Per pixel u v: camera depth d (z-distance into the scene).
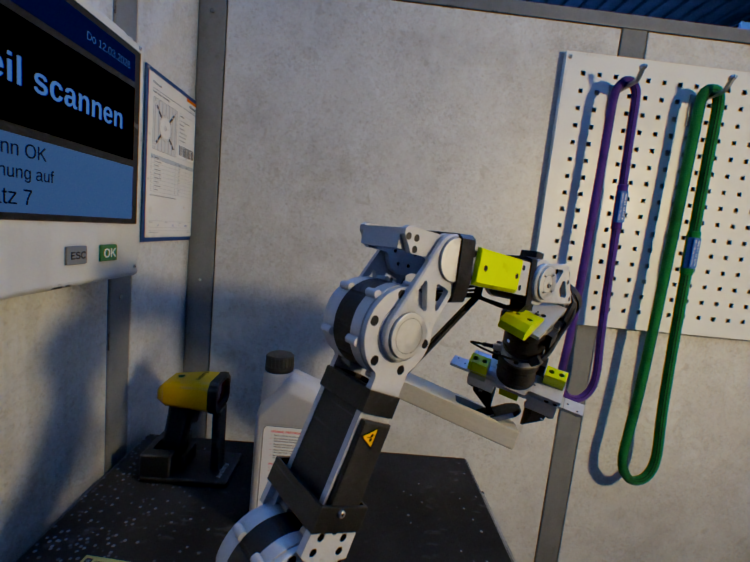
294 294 0.938
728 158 0.912
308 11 0.862
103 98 0.490
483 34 0.878
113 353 0.665
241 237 0.918
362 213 0.919
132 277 0.701
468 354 0.969
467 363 0.652
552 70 0.892
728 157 0.912
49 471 0.545
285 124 0.890
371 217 0.921
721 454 1.022
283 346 0.953
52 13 0.402
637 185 0.914
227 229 0.915
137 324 0.732
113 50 0.500
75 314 0.566
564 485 1.019
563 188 0.910
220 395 0.690
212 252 0.919
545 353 0.534
